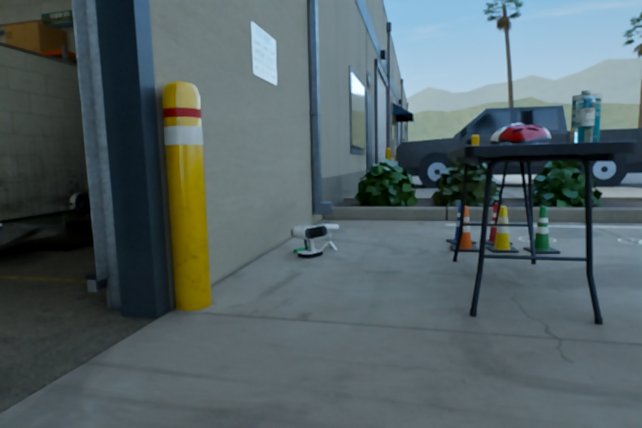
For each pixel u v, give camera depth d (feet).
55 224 11.481
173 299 6.559
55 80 14.032
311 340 5.261
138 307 6.186
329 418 3.649
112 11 5.671
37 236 11.447
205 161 7.499
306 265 9.123
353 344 5.118
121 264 6.161
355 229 13.843
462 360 4.648
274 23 10.949
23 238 10.519
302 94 13.578
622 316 5.817
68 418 3.735
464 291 7.077
